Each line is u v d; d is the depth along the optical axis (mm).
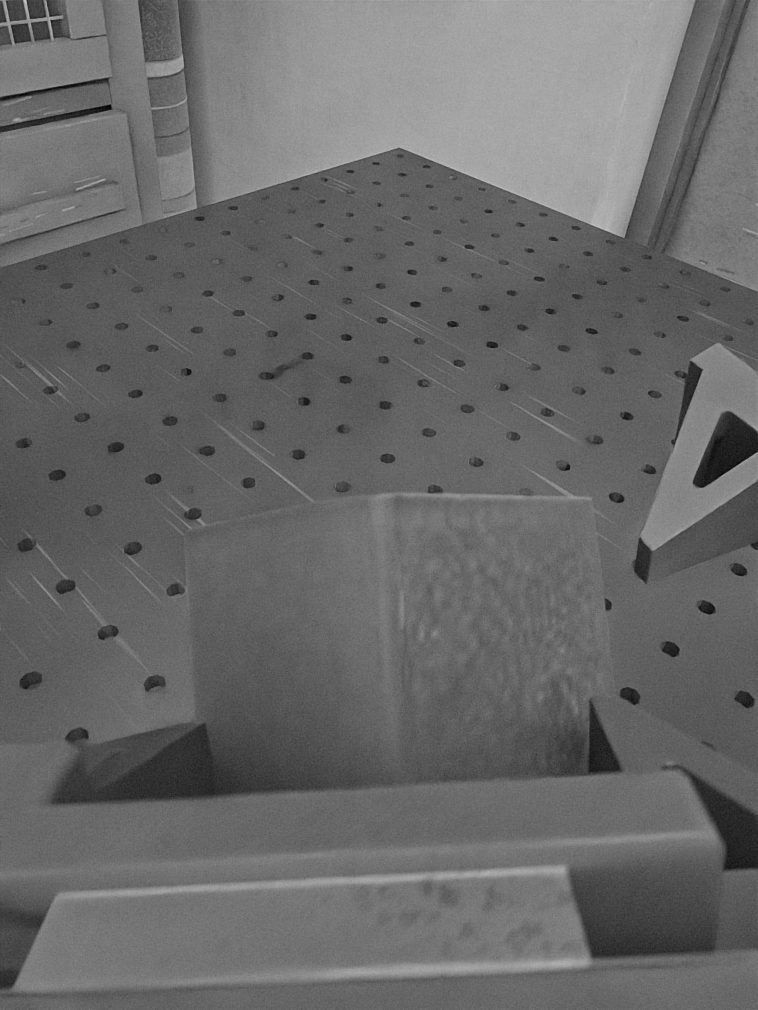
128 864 60
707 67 1163
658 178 1278
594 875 59
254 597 113
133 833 63
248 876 60
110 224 1253
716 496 157
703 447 163
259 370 690
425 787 65
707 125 1235
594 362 736
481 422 655
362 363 709
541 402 682
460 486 594
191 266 824
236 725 117
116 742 107
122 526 540
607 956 63
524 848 59
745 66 1165
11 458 584
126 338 714
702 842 58
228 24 1604
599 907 61
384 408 675
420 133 1396
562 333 772
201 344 715
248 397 660
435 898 58
